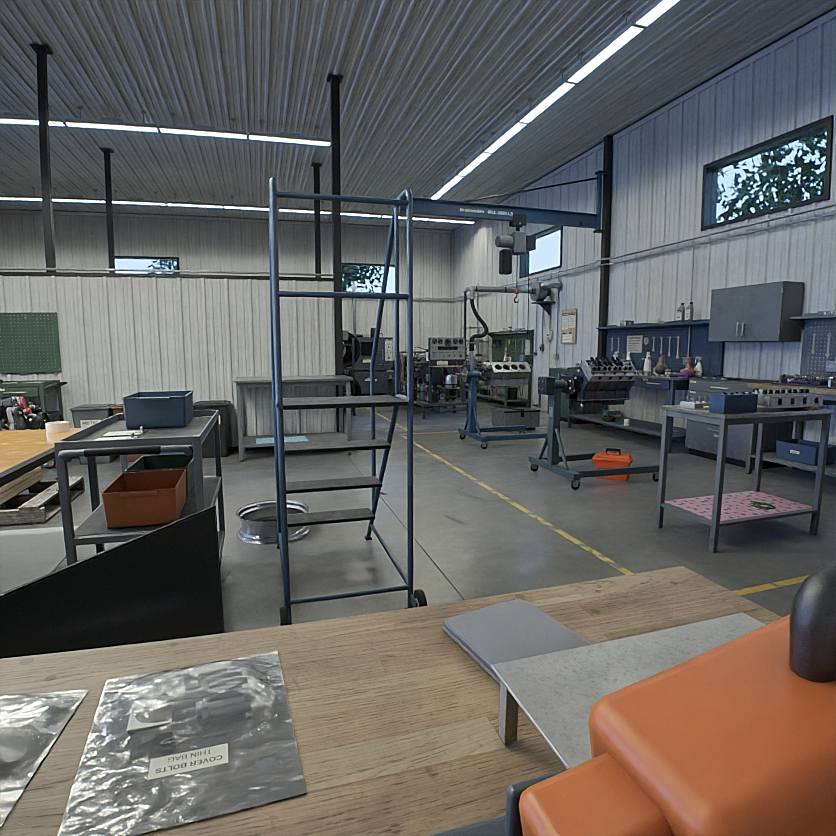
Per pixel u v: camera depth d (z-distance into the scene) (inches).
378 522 145.05
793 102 197.16
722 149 232.66
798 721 8.68
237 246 506.06
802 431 203.34
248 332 243.11
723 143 231.86
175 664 20.91
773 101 205.82
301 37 206.99
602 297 317.83
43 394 203.19
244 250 508.36
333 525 142.55
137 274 225.96
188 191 414.56
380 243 544.58
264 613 94.45
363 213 459.29
